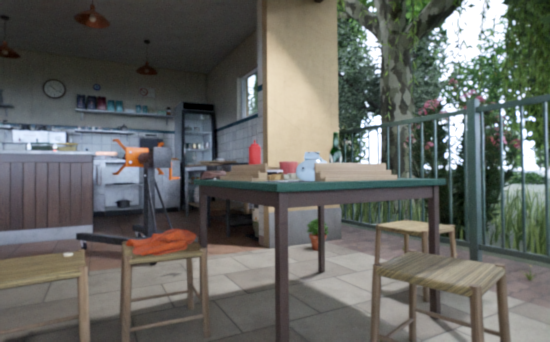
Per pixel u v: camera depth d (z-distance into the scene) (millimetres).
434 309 1464
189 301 1589
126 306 1191
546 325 1406
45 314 1552
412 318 1268
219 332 1364
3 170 3108
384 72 5797
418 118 2696
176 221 4543
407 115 5553
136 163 2750
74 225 3372
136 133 5925
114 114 5737
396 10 5408
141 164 2788
